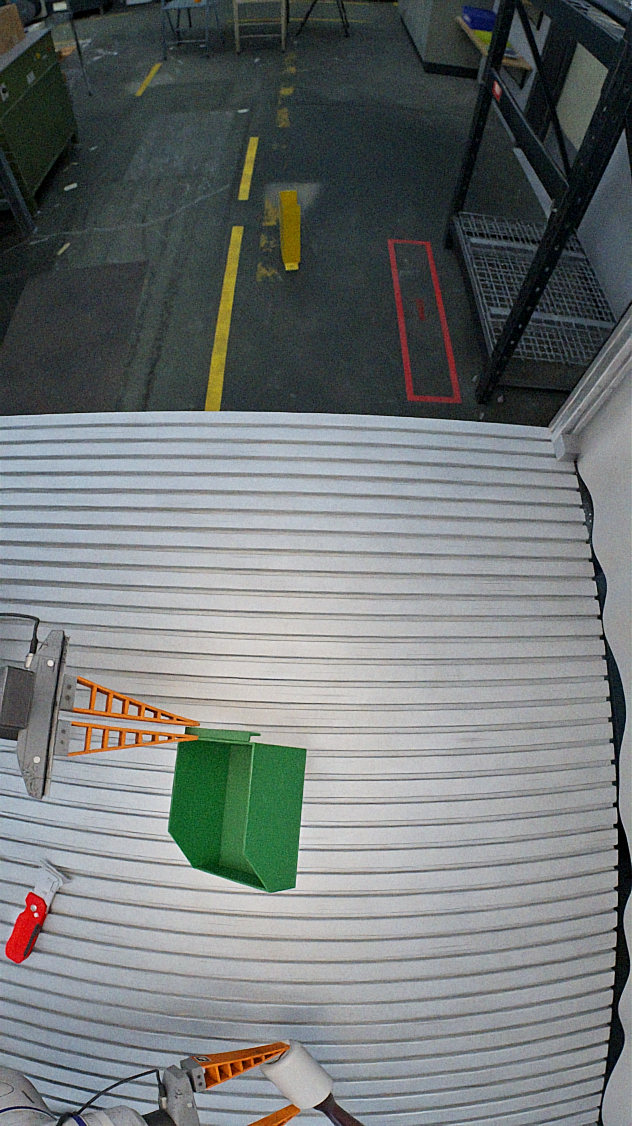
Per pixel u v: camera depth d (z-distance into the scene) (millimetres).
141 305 1984
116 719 715
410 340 1940
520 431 911
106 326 1930
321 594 798
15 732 376
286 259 2071
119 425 898
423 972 582
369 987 573
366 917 620
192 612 781
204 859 463
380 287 2051
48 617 756
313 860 642
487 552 820
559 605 789
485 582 800
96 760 691
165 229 2187
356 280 2063
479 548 822
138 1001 550
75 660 733
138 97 2842
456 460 881
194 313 1966
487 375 1700
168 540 811
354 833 658
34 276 2061
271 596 783
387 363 1890
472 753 714
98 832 649
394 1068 522
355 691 733
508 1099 494
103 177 2393
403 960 592
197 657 756
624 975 939
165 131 2602
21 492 848
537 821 665
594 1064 508
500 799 677
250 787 406
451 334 1963
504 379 1746
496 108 2851
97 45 3450
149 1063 510
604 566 807
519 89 2450
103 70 3126
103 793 663
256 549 813
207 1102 490
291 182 2357
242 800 492
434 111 2797
